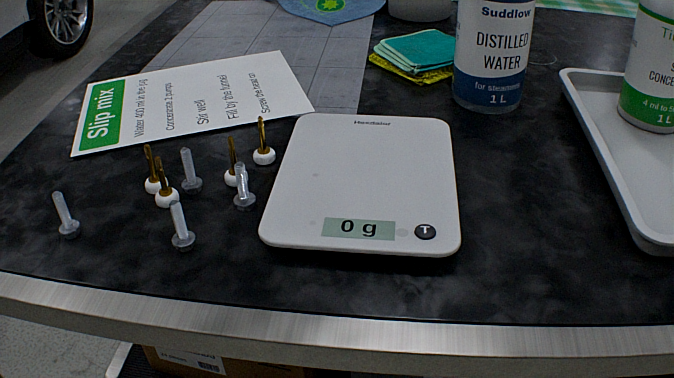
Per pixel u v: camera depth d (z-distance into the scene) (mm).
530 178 522
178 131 616
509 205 489
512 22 560
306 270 431
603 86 675
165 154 582
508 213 479
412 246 424
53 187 538
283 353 380
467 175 531
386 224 446
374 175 505
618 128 592
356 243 429
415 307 395
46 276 428
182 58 804
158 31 927
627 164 530
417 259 437
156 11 1033
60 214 453
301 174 510
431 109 645
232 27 910
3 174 563
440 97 670
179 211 433
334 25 895
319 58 778
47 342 1337
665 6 500
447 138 555
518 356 351
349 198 478
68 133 634
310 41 836
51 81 2819
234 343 382
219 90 701
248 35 872
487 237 454
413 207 464
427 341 368
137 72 777
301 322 387
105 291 414
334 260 440
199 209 500
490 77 601
